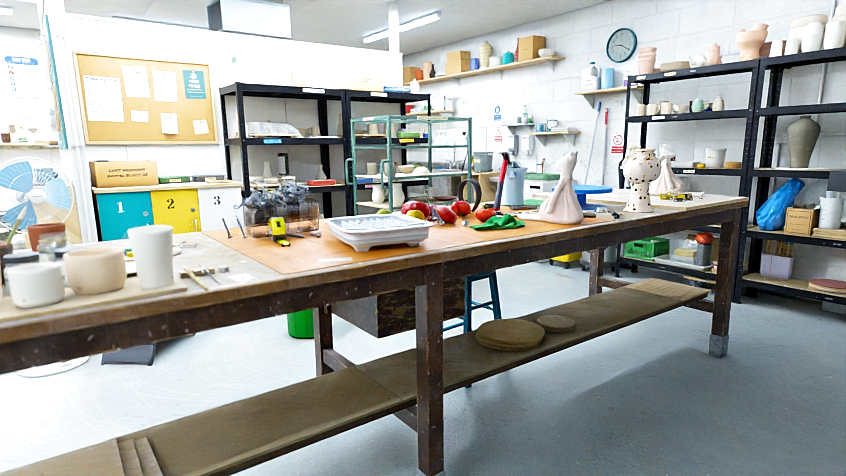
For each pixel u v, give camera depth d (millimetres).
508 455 2086
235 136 4206
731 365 2902
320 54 4534
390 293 2038
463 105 6910
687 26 4484
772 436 2214
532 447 2139
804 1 3821
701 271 4179
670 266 4380
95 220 3629
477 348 2260
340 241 1814
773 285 3780
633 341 3256
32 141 6163
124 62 3682
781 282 3832
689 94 4534
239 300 1284
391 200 3881
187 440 1592
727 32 4242
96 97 3614
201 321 1237
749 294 4157
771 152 3950
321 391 1887
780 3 3936
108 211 3355
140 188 3434
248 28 4484
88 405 2558
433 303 1657
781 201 3750
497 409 2444
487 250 1740
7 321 1023
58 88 3094
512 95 6186
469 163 4291
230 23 4394
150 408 2513
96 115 3628
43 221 3124
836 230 3468
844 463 2036
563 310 2757
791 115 3958
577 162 5550
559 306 2825
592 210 2558
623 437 2207
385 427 2302
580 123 5462
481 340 2299
